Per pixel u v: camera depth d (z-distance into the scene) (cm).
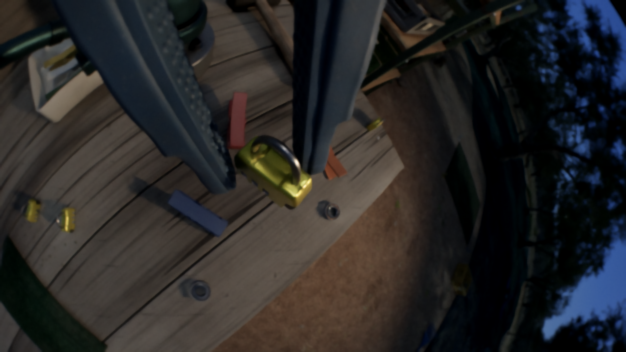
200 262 26.0
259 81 30.9
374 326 153.3
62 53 12.4
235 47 29.0
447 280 213.5
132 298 21.0
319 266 132.2
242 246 28.7
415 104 197.5
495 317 417.8
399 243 168.1
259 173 7.8
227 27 28.2
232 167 8.4
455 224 224.0
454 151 236.1
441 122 224.9
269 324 115.3
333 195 35.8
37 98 10.3
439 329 208.3
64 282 15.7
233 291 27.7
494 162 322.6
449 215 215.7
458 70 315.8
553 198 492.2
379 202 158.5
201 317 25.2
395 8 45.5
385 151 42.6
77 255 17.5
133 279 21.5
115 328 18.9
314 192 34.2
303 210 33.2
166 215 24.3
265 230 30.4
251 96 30.2
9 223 10.0
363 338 147.9
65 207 17.0
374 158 40.8
